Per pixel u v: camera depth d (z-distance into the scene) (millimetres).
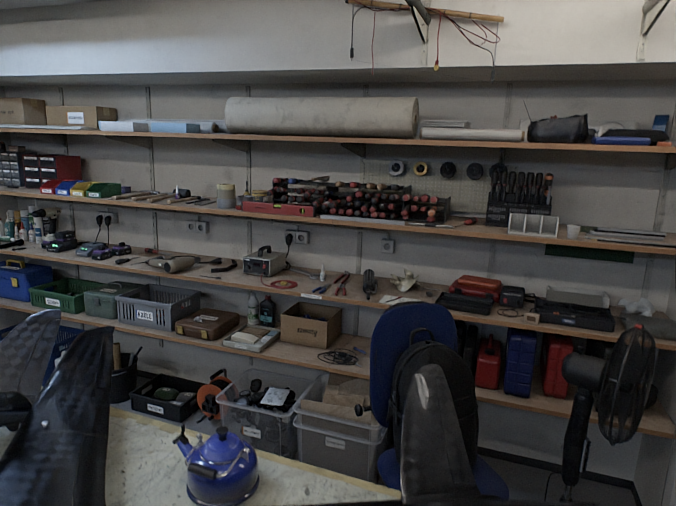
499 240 2463
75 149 3282
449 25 1912
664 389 2184
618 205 2251
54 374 1469
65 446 1152
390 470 1839
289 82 2636
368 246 2708
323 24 2079
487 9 1856
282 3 2122
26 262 3662
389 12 1979
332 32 2073
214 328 2683
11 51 2695
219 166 2930
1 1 2498
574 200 2310
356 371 2379
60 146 3322
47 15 2563
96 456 1153
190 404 3108
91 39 2499
